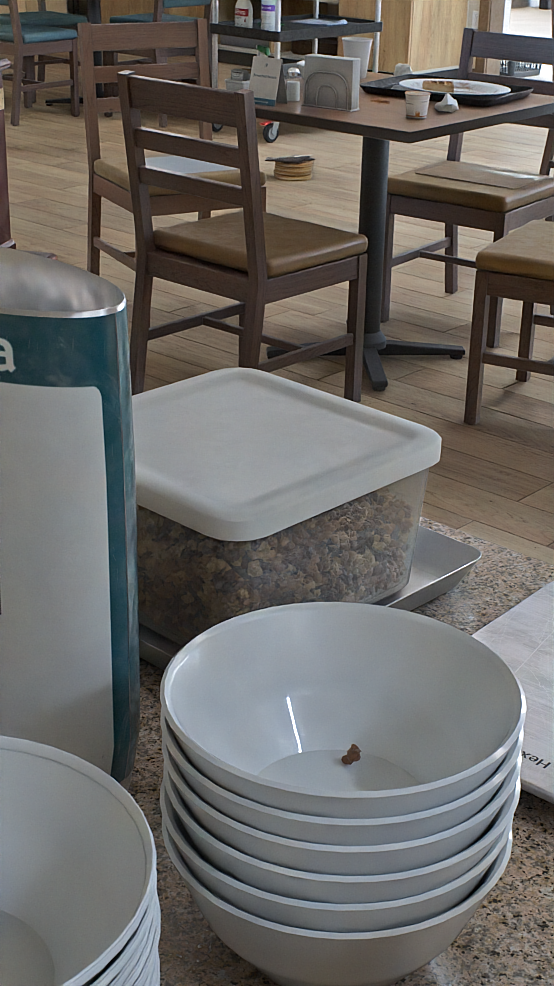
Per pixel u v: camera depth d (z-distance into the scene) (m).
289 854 0.544
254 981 0.618
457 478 3.442
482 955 0.636
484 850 0.568
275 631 0.654
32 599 0.654
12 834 0.519
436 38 9.142
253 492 0.829
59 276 0.676
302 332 4.467
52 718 0.678
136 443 0.893
